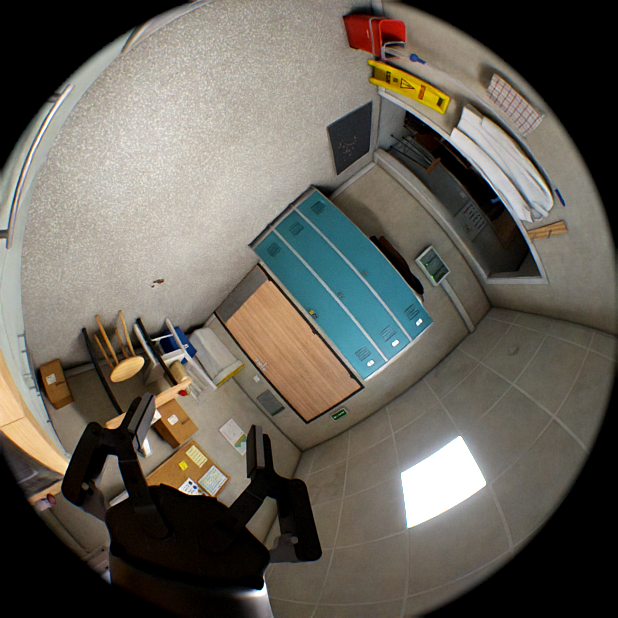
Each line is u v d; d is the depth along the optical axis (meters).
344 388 2.507
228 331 2.833
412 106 0.786
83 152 0.260
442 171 1.813
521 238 1.526
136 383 1.589
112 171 0.469
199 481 1.346
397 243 2.152
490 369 1.261
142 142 0.475
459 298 2.003
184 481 1.237
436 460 1.028
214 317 2.867
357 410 2.489
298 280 1.949
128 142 0.417
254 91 0.576
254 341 2.750
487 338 1.595
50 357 0.675
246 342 2.784
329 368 2.529
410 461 1.251
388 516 0.850
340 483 1.593
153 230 0.984
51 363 0.686
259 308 2.679
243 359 2.826
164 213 0.951
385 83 0.667
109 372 1.372
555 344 0.578
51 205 0.274
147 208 0.820
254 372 2.805
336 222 1.795
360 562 0.532
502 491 0.328
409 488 0.975
